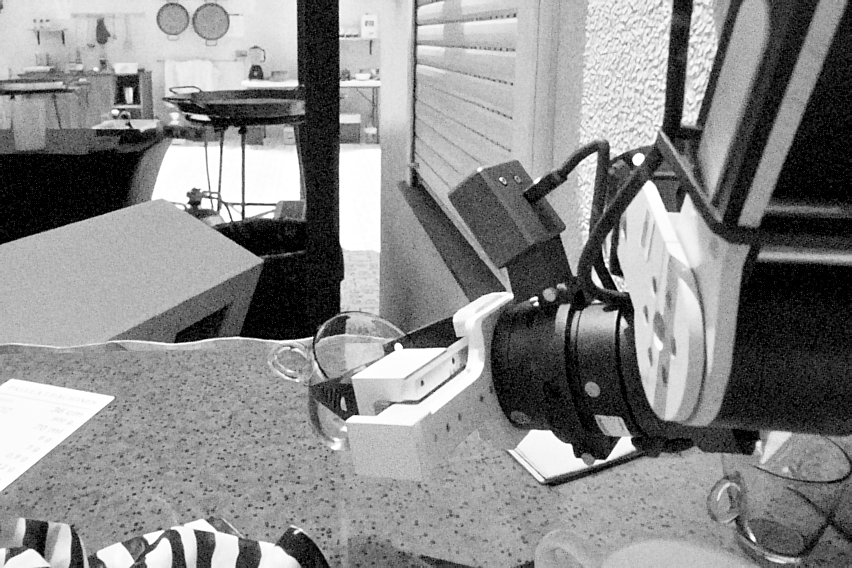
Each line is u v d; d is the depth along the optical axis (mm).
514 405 300
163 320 1401
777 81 150
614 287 288
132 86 8469
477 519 425
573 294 300
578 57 817
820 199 198
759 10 155
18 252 1406
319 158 1470
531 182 330
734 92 168
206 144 3150
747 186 167
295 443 505
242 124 3307
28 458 486
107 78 7876
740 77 164
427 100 1699
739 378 190
